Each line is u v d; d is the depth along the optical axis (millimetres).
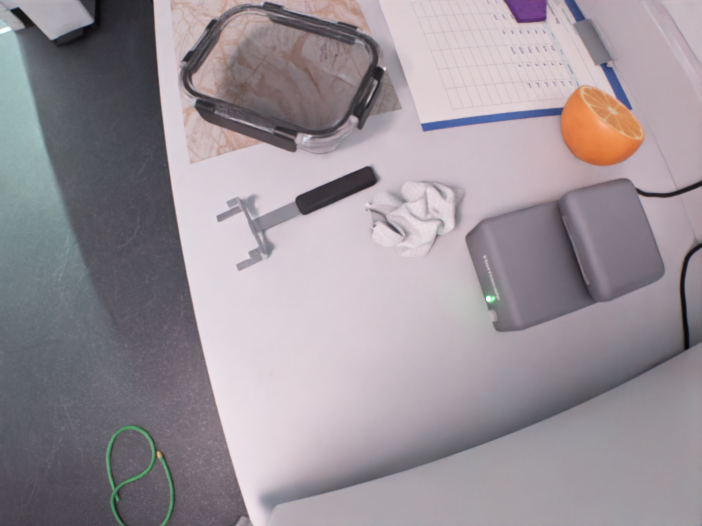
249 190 401
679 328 377
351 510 269
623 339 375
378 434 357
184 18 445
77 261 1298
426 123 415
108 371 1227
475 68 430
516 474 244
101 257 1302
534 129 420
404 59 431
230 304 378
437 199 358
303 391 364
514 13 448
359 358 370
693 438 184
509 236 330
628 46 408
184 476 1166
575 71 435
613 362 370
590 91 364
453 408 362
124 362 1234
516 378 367
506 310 327
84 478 1151
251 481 346
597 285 302
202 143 409
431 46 435
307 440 355
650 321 378
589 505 171
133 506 1139
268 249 389
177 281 1289
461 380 367
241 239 391
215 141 409
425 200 360
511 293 321
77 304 1269
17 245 1308
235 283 382
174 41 437
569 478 209
